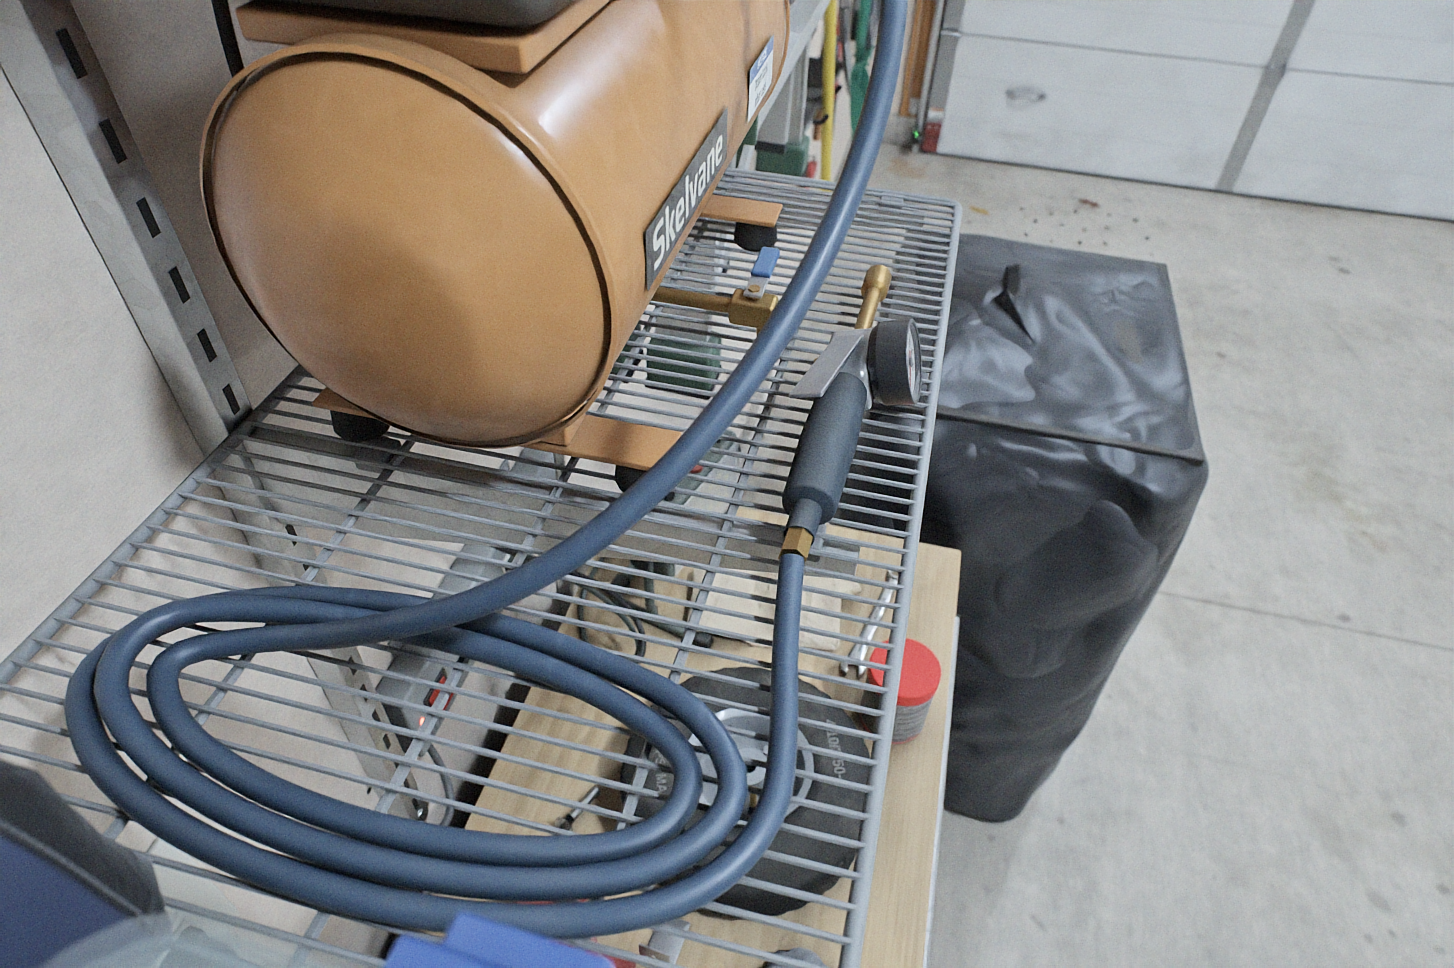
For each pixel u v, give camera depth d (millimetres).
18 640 454
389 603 429
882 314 1761
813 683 1047
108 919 256
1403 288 3555
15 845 234
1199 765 2042
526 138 334
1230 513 2626
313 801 357
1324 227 3903
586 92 375
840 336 555
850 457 491
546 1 322
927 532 1423
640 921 330
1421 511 2653
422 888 339
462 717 400
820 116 2833
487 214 340
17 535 443
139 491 511
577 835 353
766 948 838
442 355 368
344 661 419
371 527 571
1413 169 3850
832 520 493
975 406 1326
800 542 443
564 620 440
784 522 1229
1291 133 3868
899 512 1413
